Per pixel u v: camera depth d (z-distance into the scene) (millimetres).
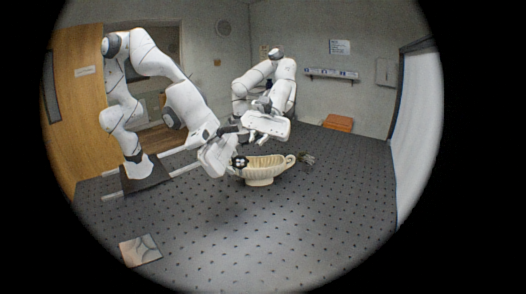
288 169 713
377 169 513
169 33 3280
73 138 705
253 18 2390
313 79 1941
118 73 471
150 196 496
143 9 1212
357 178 517
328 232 301
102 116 429
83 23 703
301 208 451
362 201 372
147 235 287
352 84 1542
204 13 1820
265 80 2537
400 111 592
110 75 442
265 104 526
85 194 326
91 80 893
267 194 560
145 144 2485
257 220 426
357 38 1340
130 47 384
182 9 1576
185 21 1654
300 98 2151
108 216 290
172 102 387
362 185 459
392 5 798
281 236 339
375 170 513
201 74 1988
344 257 173
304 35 1866
